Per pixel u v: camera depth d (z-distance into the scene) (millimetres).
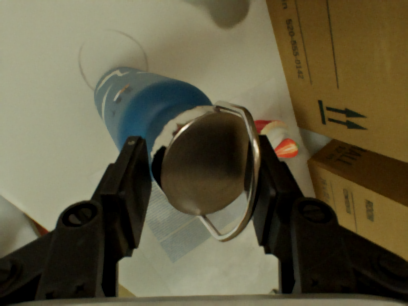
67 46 239
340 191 447
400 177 374
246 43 329
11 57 222
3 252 414
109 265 78
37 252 66
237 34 319
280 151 336
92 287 52
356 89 291
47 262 57
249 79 351
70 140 268
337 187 448
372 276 60
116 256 79
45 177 269
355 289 52
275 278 578
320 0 261
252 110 372
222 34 309
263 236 88
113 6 245
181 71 300
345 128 343
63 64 242
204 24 294
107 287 74
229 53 323
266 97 376
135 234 89
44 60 234
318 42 294
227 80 335
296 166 470
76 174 283
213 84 327
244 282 521
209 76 320
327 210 73
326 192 490
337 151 465
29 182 263
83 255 59
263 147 97
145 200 106
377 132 303
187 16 282
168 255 392
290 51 339
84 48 246
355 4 235
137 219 92
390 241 416
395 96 257
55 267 56
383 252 65
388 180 379
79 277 54
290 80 376
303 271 55
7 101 231
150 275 390
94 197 84
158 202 349
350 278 54
